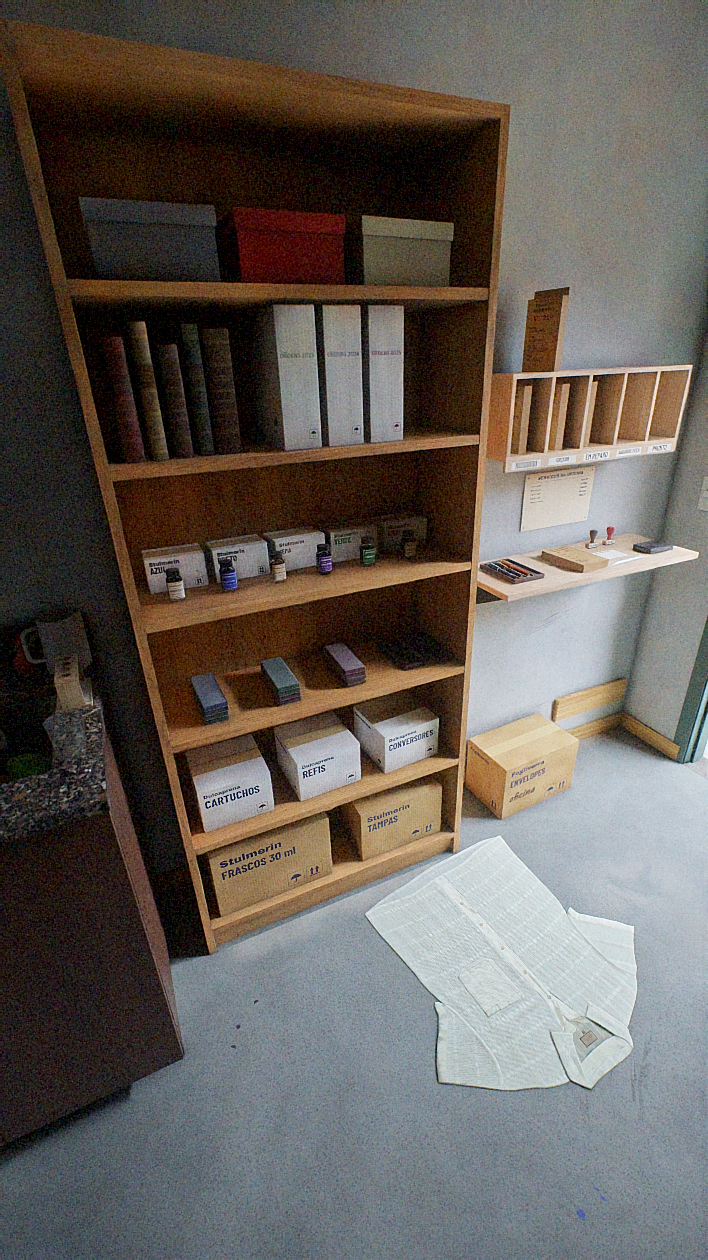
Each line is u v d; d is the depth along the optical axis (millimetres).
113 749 1320
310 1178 1187
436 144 1191
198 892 1529
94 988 1118
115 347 1009
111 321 1181
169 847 1800
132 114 1003
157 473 1068
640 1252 1076
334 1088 1332
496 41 1285
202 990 1552
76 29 1001
